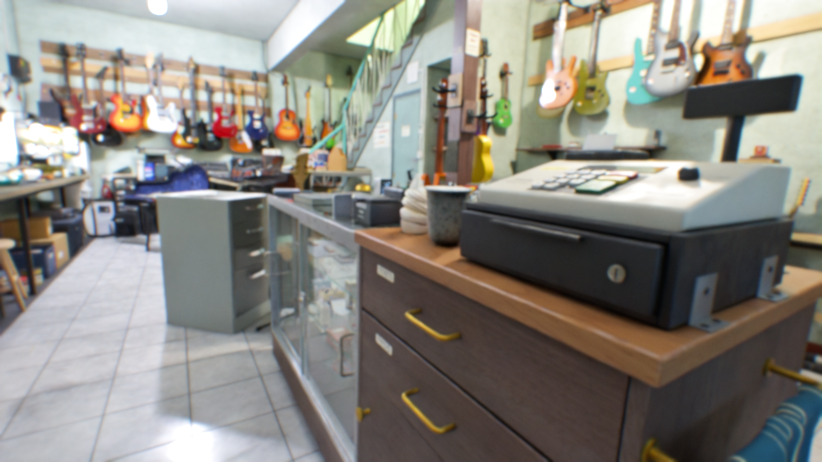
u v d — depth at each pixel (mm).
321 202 1342
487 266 595
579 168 606
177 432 1452
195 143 5223
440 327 622
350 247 946
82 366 1879
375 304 831
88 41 4728
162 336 2220
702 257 380
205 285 2263
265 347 2132
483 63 3402
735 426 500
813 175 2146
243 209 2240
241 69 5661
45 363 1895
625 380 362
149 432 1447
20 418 1499
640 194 434
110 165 5041
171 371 1862
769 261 486
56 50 4577
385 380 811
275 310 1848
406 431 744
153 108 4931
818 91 2110
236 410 1591
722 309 440
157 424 1492
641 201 412
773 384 566
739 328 408
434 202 701
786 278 585
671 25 2420
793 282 564
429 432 671
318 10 3772
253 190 4201
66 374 1807
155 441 1403
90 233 4812
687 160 2671
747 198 444
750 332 430
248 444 1404
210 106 5409
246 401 1652
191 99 5104
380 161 4786
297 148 6280
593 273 418
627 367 346
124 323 2374
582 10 3255
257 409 1602
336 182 6148
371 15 4622
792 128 2208
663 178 475
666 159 2785
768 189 475
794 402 433
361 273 886
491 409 528
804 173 2177
